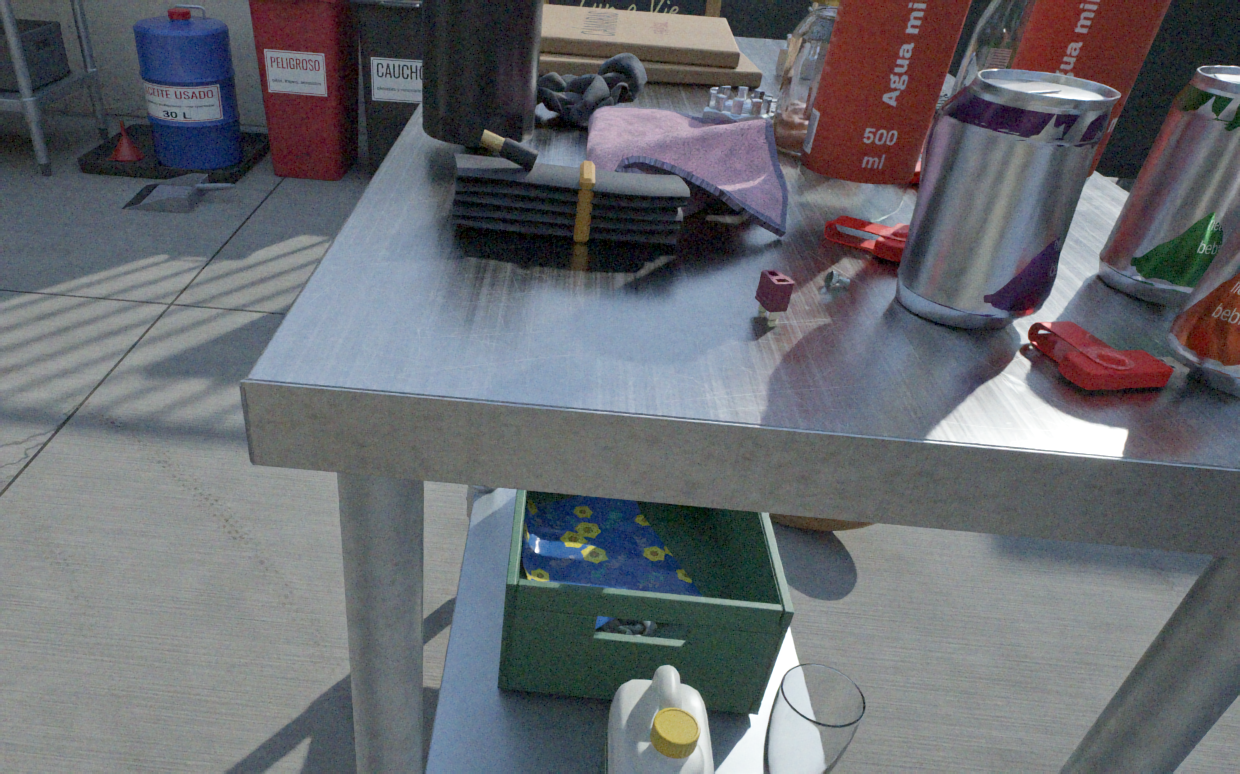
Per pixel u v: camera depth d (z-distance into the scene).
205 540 1.566
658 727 0.704
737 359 0.374
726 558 1.195
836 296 0.433
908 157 0.497
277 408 0.348
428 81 0.566
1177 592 1.579
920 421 0.341
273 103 3.004
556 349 0.374
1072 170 0.361
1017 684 1.384
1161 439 0.339
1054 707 1.350
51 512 1.607
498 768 0.950
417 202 0.511
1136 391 0.369
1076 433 0.339
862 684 1.368
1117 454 0.329
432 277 0.427
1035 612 1.519
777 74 0.849
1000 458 0.331
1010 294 0.386
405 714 0.499
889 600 1.525
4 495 1.640
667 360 0.371
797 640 1.437
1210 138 0.401
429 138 0.617
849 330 0.403
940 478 0.339
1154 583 1.596
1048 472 0.333
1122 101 0.507
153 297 2.334
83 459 1.742
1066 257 0.491
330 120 3.018
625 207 0.459
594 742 0.983
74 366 2.028
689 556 1.228
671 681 0.753
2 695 1.274
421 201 0.513
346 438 0.354
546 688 1.020
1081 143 0.355
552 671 1.002
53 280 2.388
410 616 0.456
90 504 1.631
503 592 1.169
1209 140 0.402
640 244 0.475
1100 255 0.462
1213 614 0.411
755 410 0.341
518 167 0.468
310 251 2.632
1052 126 0.351
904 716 1.321
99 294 2.333
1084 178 0.368
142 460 1.749
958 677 1.390
